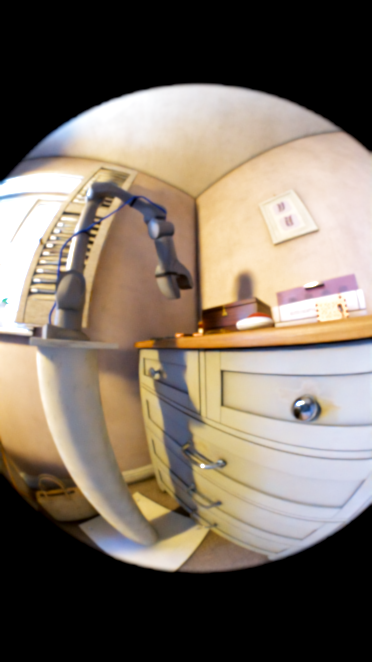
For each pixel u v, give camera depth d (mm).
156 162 664
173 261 431
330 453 89
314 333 129
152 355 480
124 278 691
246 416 203
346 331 100
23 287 236
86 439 160
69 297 185
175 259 435
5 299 249
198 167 769
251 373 216
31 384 312
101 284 605
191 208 1115
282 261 578
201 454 280
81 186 325
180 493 343
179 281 509
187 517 274
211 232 965
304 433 129
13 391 224
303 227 467
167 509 320
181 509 335
